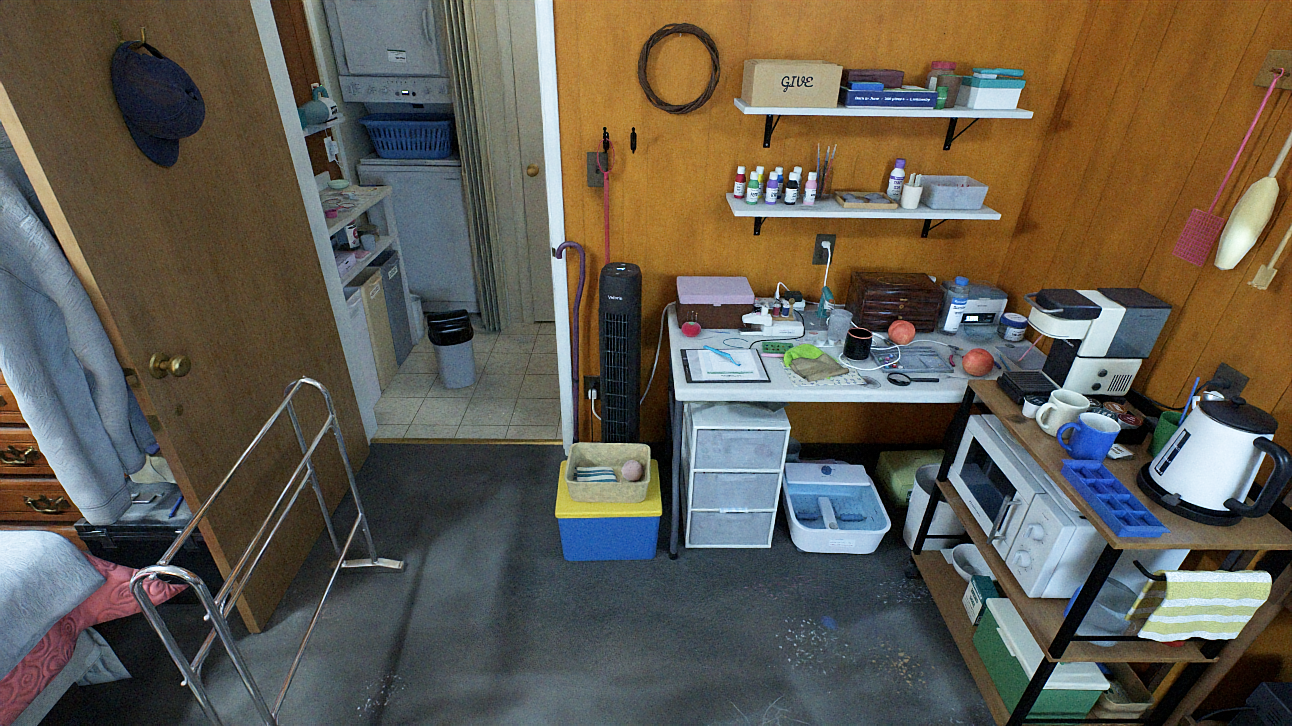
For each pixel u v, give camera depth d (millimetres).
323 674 1748
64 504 2025
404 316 3283
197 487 1573
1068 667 1487
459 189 3403
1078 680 1458
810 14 1806
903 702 1703
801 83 1717
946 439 2521
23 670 1339
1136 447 1436
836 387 1758
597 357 2390
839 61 1870
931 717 1668
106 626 1871
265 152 1848
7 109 1102
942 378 1812
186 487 1555
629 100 1920
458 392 3044
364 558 2118
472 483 2461
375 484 2447
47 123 1164
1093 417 1394
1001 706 1577
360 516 1918
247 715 1643
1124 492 1273
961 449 1777
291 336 1997
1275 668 1540
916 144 1996
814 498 2368
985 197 2086
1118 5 1690
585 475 2108
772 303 2195
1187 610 1174
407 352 3342
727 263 2198
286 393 1688
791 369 1840
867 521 2260
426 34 2974
